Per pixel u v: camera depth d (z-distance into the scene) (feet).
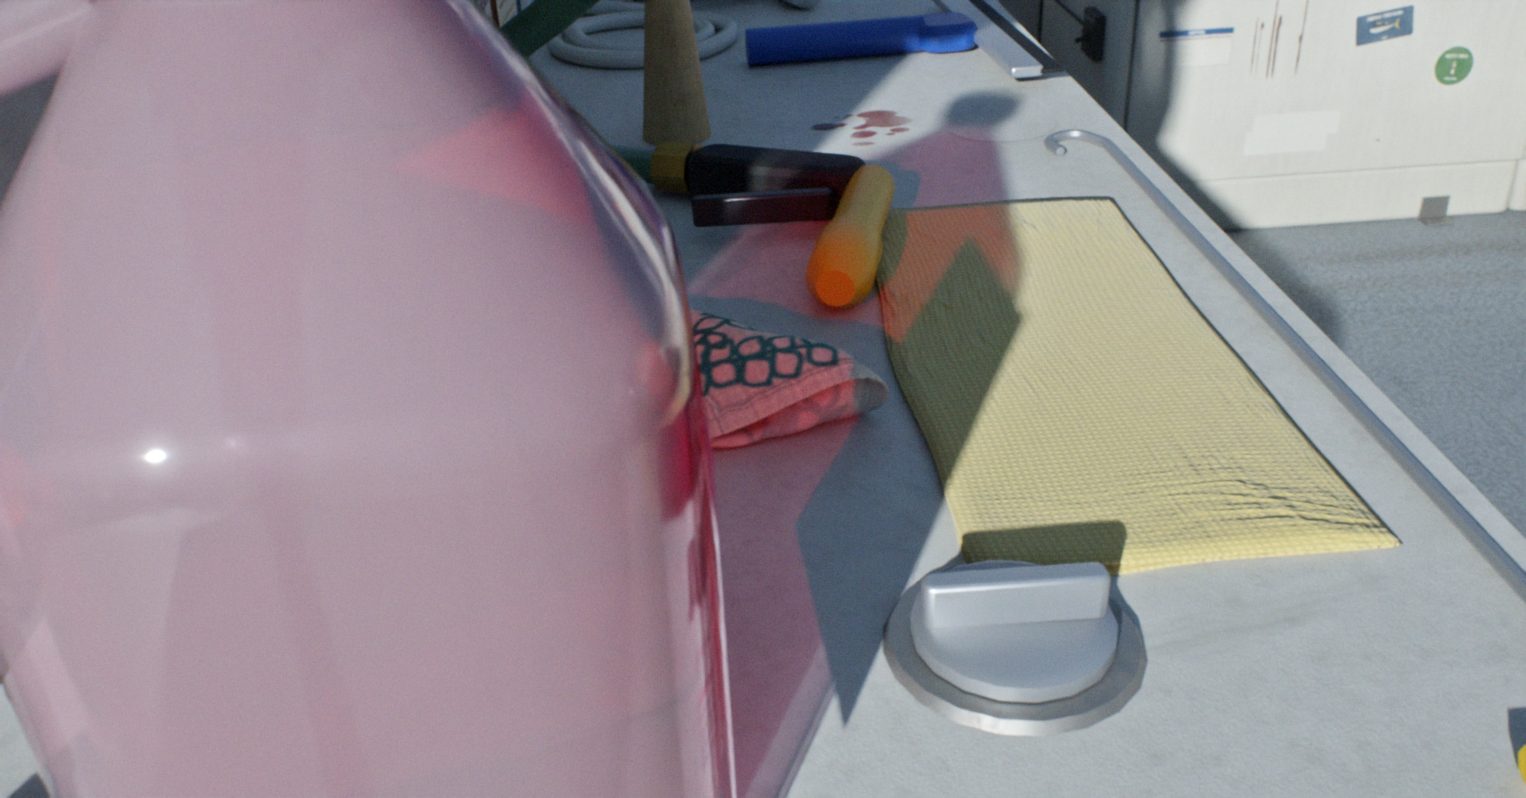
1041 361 1.861
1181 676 1.302
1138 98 8.967
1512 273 8.659
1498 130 9.226
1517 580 1.369
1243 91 8.988
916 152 2.695
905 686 1.300
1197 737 1.230
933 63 3.262
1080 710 1.247
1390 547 1.469
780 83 3.178
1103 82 8.980
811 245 2.297
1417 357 7.736
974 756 1.220
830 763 1.219
